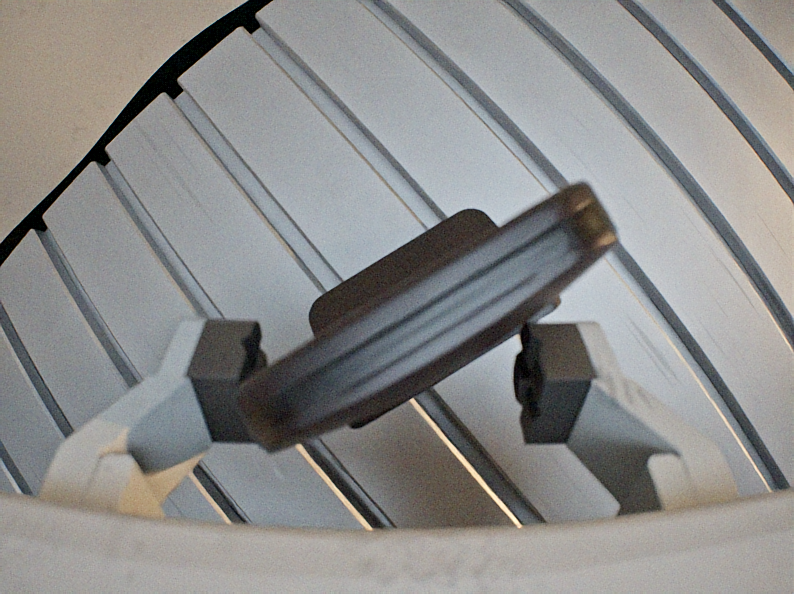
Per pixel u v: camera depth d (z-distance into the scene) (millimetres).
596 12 225
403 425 222
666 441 72
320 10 236
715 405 211
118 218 239
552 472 216
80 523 52
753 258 212
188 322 94
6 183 212
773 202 212
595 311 218
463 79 232
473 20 229
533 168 235
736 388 210
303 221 230
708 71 218
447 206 226
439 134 228
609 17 224
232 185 234
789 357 208
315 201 231
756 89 216
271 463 226
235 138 236
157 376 83
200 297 245
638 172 219
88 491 63
